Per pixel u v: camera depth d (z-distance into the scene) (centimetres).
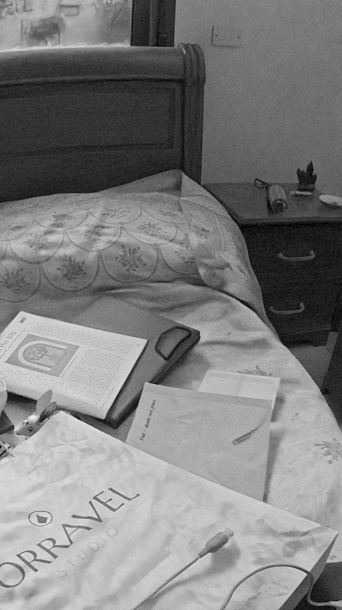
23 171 149.4
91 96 144.5
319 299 181.0
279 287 173.0
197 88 150.3
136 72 143.7
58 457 62.1
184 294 115.5
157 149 157.9
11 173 148.6
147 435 79.0
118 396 86.3
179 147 159.2
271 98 175.5
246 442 77.2
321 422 81.9
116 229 119.5
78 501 54.1
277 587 41.8
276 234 161.4
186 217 126.9
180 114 154.2
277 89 174.1
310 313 183.4
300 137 187.0
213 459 74.7
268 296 173.8
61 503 54.8
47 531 50.8
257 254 163.4
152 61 144.1
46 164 150.4
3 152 144.9
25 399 89.1
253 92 172.7
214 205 143.5
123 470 58.5
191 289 115.6
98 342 97.9
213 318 112.8
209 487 54.0
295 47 166.2
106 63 140.6
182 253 117.3
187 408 83.6
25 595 42.6
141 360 94.6
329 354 188.5
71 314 113.6
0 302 113.6
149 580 43.0
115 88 145.6
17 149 145.8
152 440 78.1
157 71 145.2
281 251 165.3
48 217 122.2
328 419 83.4
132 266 114.9
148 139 155.4
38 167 150.1
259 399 85.0
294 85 174.6
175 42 156.2
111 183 158.8
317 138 188.9
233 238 131.0
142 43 158.4
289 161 191.5
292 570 43.2
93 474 58.0
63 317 112.9
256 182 188.9
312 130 186.5
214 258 112.5
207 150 180.9
